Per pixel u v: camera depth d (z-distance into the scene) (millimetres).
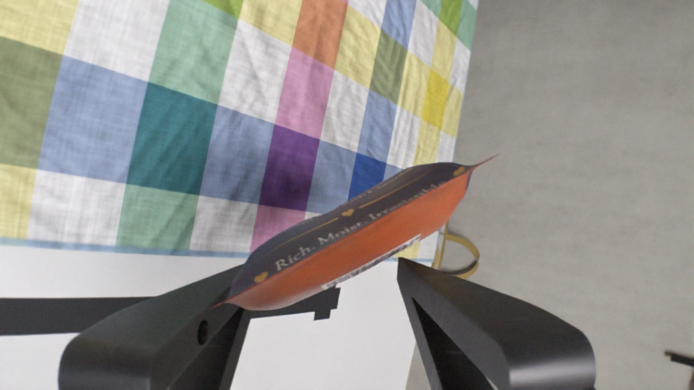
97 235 237
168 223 274
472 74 1529
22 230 202
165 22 250
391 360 534
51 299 219
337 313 432
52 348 221
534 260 1295
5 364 199
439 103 533
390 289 506
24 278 206
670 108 1062
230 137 303
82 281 233
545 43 1346
